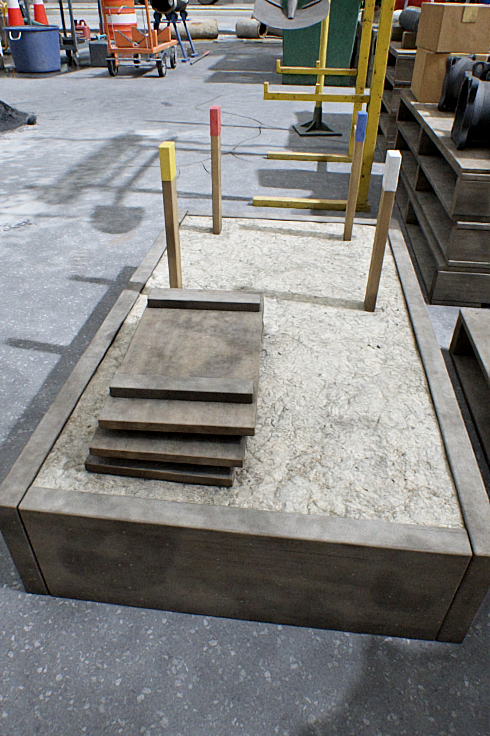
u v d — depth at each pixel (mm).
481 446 1036
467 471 714
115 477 710
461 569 629
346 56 4560
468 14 1836
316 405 836
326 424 800
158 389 698
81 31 6347
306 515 656
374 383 882
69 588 759
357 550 631
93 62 5713
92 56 5679
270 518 652
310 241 1366
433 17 1920
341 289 1150
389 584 663
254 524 645
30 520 674
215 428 670
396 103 2516
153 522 647
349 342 981
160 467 700
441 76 1957
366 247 1336
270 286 1162
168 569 700
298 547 640
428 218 1674
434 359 927
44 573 743
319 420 806
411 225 1952
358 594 683
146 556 689
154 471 696
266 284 1168
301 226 1449
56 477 710
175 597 738
